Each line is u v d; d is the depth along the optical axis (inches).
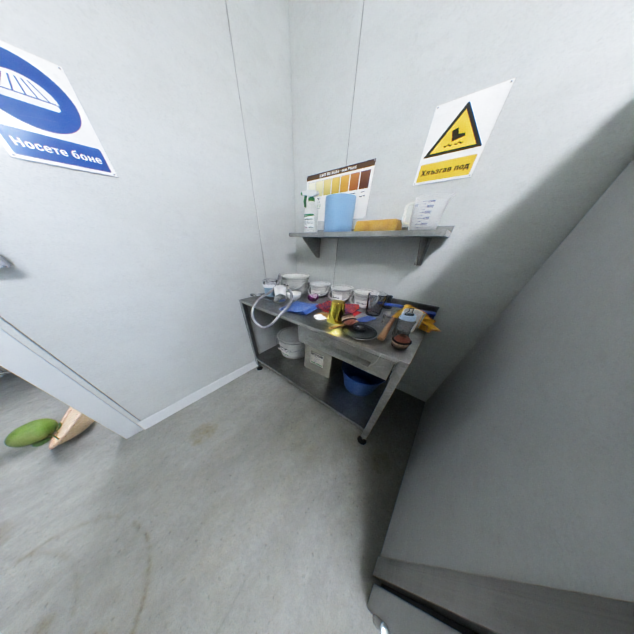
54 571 22.55
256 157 33.86
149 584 21.82
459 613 9.99
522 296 24.70
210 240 33.90
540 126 19.95
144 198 25.31
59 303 23.55
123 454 34.92
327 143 33.85
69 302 24.15
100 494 29.41
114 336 29.20
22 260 20.29
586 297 13.65
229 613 20.20
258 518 27.16
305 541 25.15
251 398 47.86
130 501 28.69
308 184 39.86
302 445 37.02
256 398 47.89
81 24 17.41
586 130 18.50
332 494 29.90
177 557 23.70
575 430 9.49
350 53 26.43
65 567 22.84
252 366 58.74
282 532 25.90
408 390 49.87
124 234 25.32
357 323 31.03
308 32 28.21
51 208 20.29
